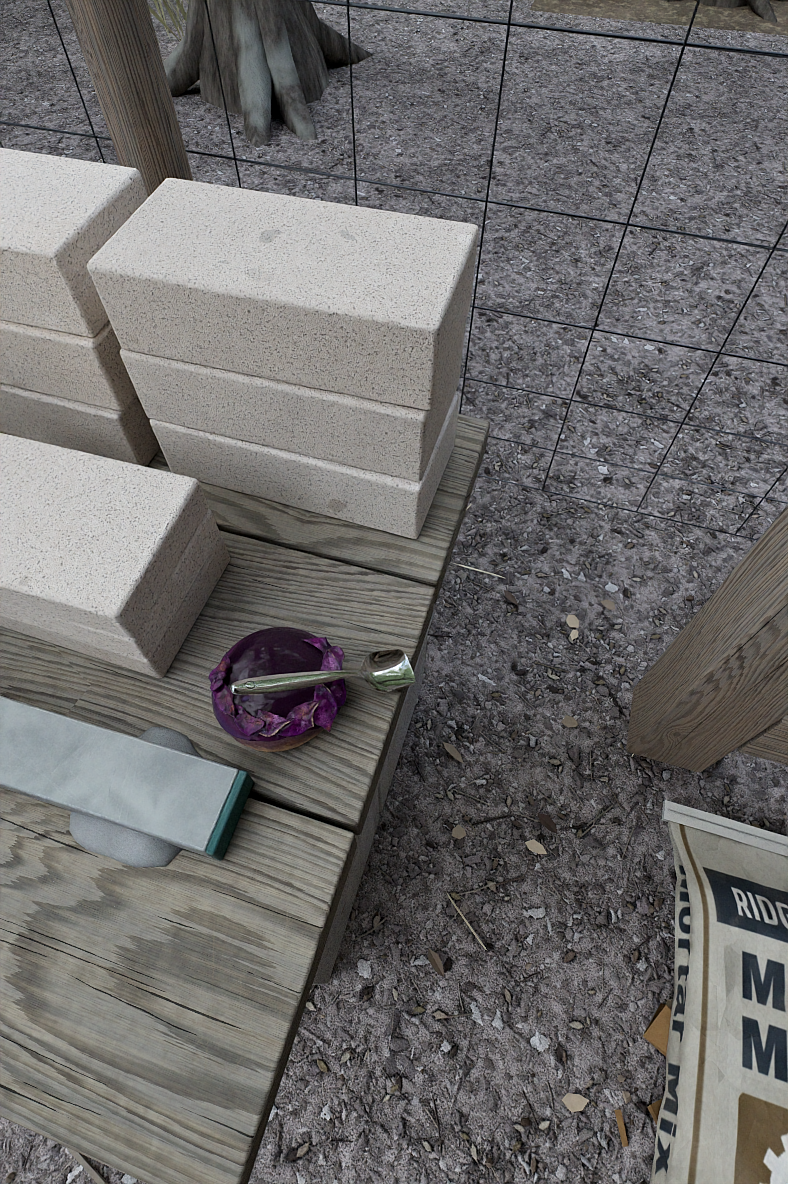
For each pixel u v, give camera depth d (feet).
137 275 1.271
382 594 1.607
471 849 2.607
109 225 1.437
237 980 1.171
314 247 1.309
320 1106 2.176
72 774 1.297
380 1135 2.135
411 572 1.642
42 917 1.227
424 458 1.466
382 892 2.524
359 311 1.199
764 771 2.769
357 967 2.390
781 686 2.012
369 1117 2.159
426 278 1.251
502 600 3.231
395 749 2.517
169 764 1.306
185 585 1.459
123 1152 1.045
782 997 2.060
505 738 2.852
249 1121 1.065
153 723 1.432
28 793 1.280
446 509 1.750
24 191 1.433
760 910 2.220
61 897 1.246
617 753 2.814
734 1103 1.916
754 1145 1.857
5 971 1.180
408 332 1.197
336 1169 2.090
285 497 1.724
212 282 1.247
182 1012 1.146
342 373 1.327
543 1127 2.143
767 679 2.004
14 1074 1.100
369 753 1.393
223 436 1.611
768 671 1.966
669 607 3.204
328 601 1.597
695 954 2.176
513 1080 2.210
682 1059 2.040
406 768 2.783
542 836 2.632
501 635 3.126
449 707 2.931
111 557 1.287
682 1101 1.971
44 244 1.320
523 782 2.749
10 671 1.501
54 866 1.275
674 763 2.747
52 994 1.161
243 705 1.317
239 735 1.313
